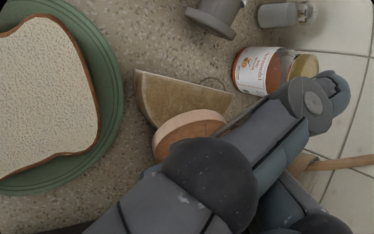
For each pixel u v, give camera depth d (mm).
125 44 185
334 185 254
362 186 224
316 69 232
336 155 253
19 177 148
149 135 233
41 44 114
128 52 189
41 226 183
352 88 236
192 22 201
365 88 222
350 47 234
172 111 211
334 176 255
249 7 269
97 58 160
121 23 176
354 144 235
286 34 310
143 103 191
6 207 156
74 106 139
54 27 116
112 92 176
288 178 62
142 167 242
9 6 108
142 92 185
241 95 318
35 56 114
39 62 117
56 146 139
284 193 52
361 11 214
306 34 283
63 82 130
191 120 193
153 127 233
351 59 235
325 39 261
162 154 218
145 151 237
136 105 211
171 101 206
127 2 173
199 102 228
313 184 259
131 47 189
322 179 268
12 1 107
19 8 114
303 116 53
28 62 113
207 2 177
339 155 252
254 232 73
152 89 189
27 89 117
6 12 108
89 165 181
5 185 139
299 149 52
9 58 105
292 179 62
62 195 190
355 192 230
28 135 125
